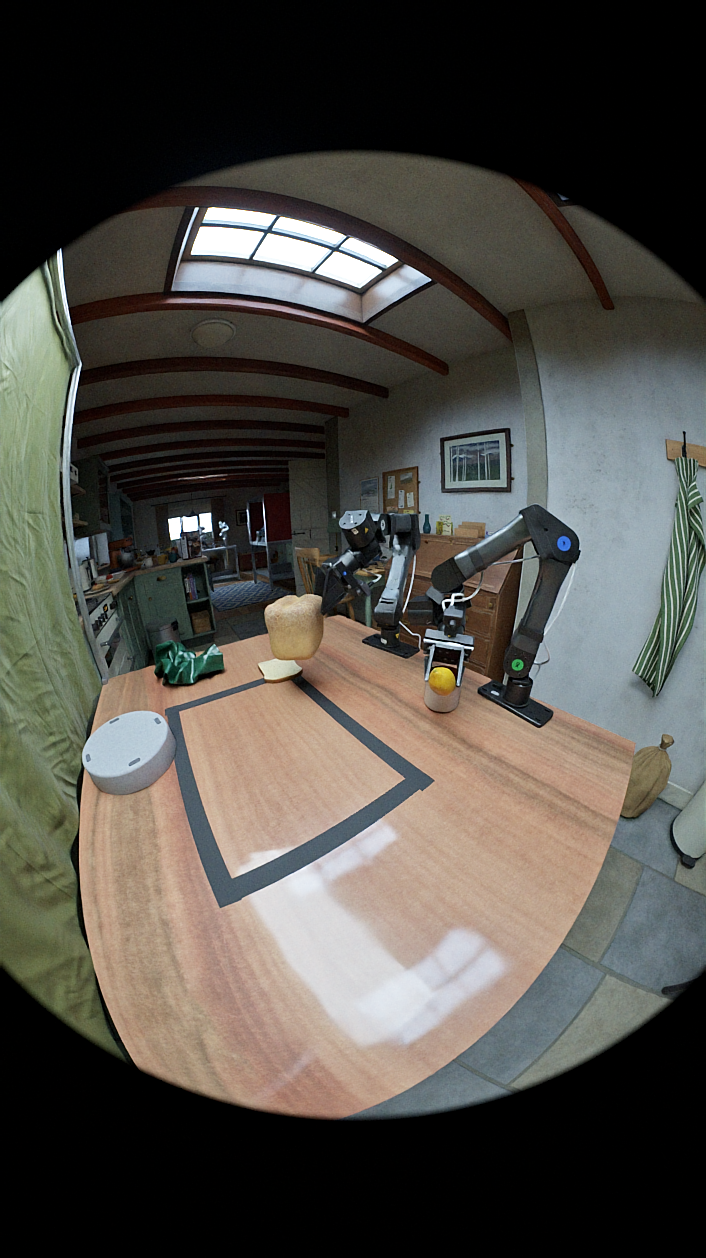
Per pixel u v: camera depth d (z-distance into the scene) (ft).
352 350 4.494
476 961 0.500
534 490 3.723
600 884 1.761
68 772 1.068
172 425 6.877
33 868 0.355
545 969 1.073
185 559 8.073
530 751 1.490
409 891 0.833
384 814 1.214
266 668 2.540
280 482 24.150
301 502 11.655
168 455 10.149
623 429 2.140
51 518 1.390
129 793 1.167
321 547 12.501
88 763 1.128
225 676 2.493
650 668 2.538
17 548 0.872
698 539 1.682
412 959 0.556
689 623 1.907
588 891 0.609
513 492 4.998
